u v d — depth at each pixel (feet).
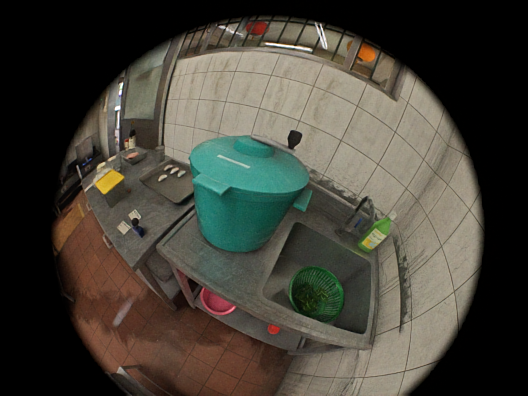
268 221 1.459
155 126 2.636
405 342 0.910
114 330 2.026
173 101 2.239
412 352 0.700
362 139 1.779
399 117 1.222
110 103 2.479
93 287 2.338
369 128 1.614
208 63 1.507
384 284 1.998
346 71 1.115
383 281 2.064
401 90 0.868
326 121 1.842
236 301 1.461
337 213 2.589
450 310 0.517
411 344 0.799
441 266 0.931
